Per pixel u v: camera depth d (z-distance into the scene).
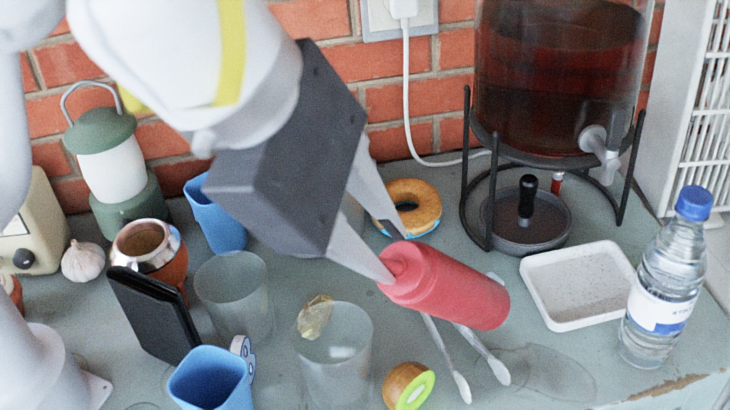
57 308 0.739
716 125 0.747
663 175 0.763
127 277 0.602
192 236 0.829
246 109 0.294
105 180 0.722
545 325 0.668
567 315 0.671
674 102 0.713
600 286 0.699
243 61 0.277
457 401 0.604
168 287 0.582
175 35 0.251
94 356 0.677
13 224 0.712
